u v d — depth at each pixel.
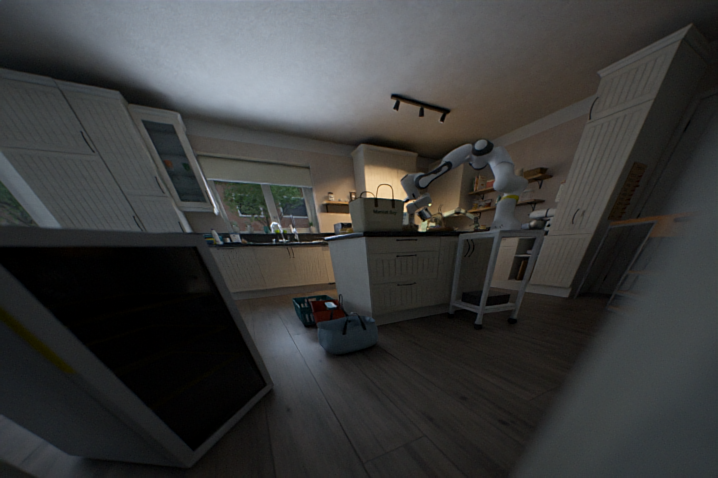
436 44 1.695
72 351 0.448
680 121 1.977
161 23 1.474
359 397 1.021
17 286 0.384
